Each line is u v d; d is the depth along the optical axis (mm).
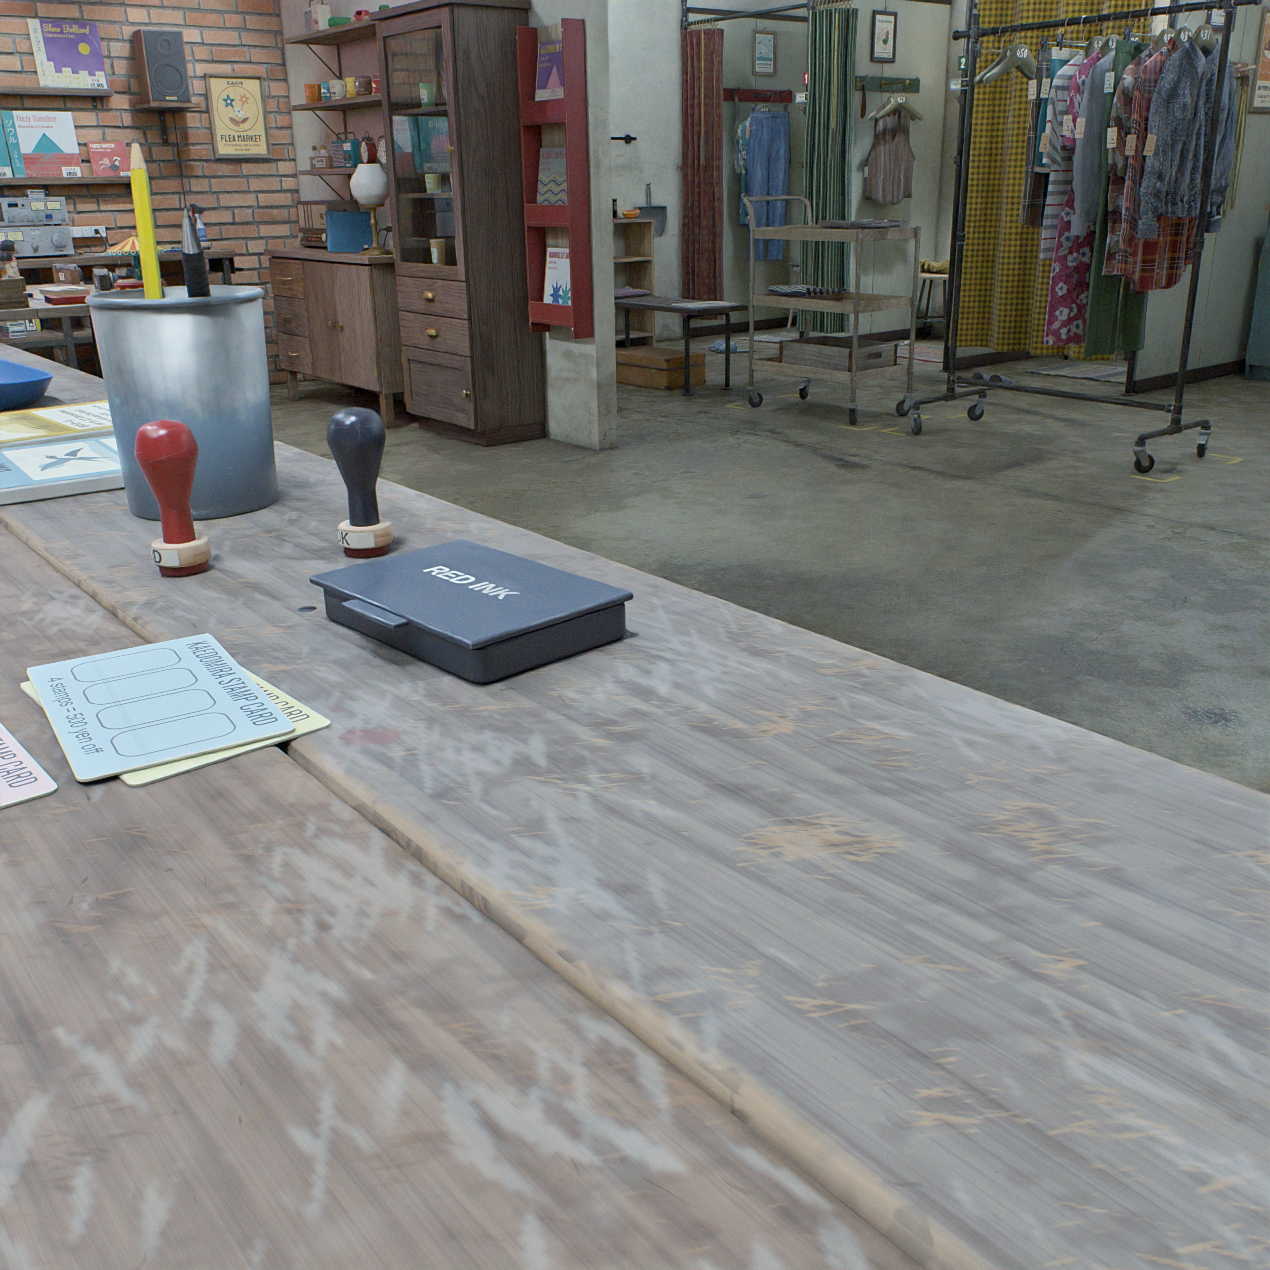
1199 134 4417
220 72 6431
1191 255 4703
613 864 268
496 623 369
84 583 471
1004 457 4916
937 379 6805
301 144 6695
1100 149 4537
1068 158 4656
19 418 758
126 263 6390
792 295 5834
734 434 5455
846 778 304
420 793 301
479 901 260
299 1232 175
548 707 348
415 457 5120
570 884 261
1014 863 265
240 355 540
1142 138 4323
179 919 251
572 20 4608
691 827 283
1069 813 286
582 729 334
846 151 7254
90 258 5854
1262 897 251
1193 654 2888
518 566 423
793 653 384
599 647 392
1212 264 6378
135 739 327
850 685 360
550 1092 201
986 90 6435
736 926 245
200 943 243
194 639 399
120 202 6299
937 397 5412
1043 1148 188
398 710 348
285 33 6552
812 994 224
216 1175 186
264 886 262
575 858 271
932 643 2987
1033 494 4345
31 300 4083
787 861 268
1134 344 4858
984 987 225
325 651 394
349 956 238
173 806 297
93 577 473
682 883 260
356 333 5693
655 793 299
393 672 376
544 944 243
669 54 8091
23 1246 174
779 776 306
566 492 4498
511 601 388
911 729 330
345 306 5719
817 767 310
